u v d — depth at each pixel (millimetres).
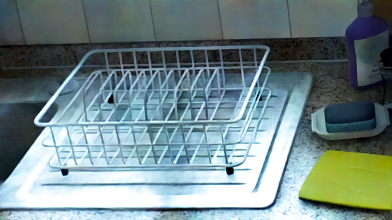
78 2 2309
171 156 1884
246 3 2251
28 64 2375
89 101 2207
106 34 2331
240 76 2229
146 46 2312
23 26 2353
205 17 2278
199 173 1907
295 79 2193
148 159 1970
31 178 1944
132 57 2329
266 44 2267
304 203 1781
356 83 2118
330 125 1960
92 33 2335
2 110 2240
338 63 2246
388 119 1969
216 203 1800
